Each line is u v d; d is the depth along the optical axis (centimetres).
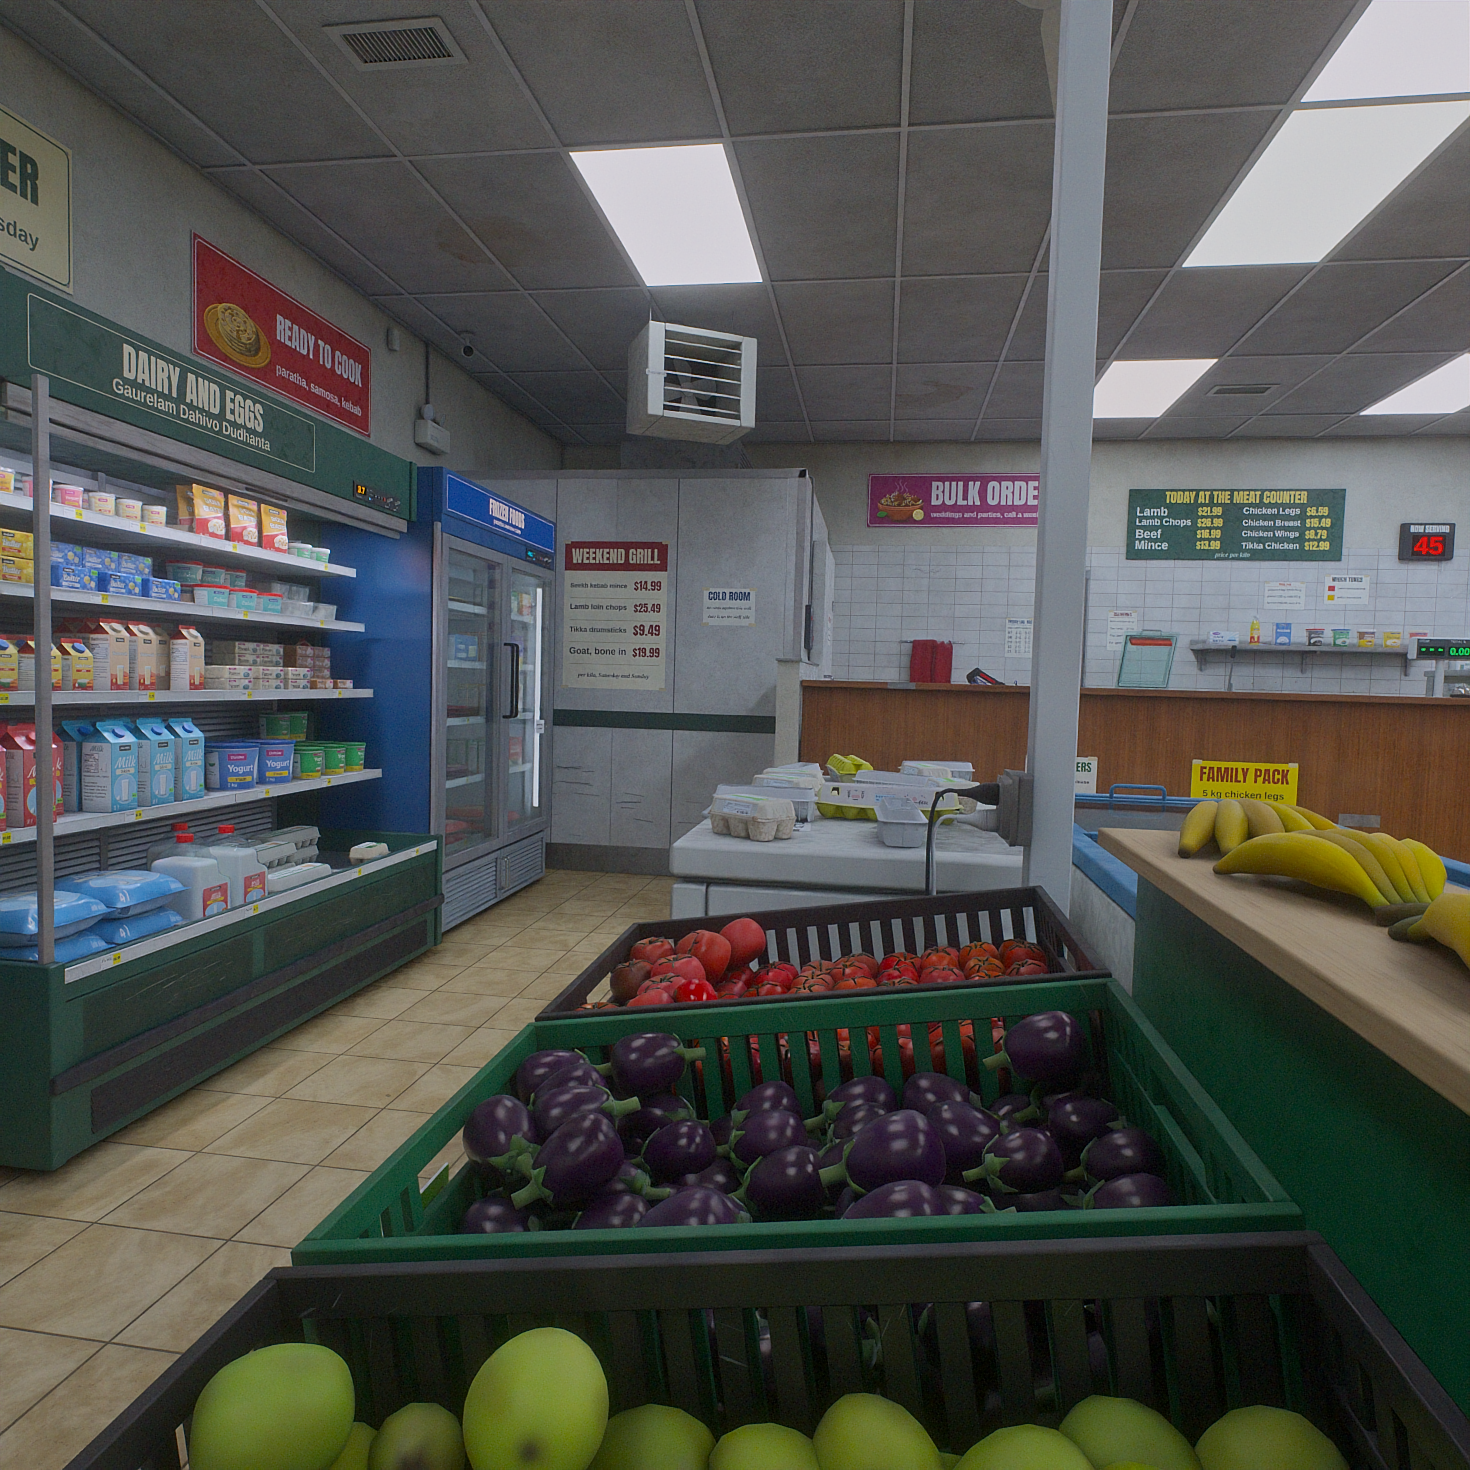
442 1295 52.5
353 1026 311.3
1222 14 268.9
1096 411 650.6
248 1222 199.6
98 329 232.2
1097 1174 69.4
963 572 744.1
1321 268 426.7
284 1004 294.2
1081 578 134.6
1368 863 68.4
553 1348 44.9
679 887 161.4
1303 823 87.8
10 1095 211.7
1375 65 287.6
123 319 335.4
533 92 314.4
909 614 752.0
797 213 389.0
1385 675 701.6
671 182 366.8
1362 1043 57.2
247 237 397.8
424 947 385.5
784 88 308.1
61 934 227.5
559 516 565.2
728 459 623.0
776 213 389.9
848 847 160.7
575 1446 42.2
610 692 565.7
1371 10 264.7
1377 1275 54.6
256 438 291.5
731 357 489.4
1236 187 358.9
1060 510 134.6
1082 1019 86.2
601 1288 51.0
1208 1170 60.7
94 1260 185.5
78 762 259.2
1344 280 438.1
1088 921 168.6
